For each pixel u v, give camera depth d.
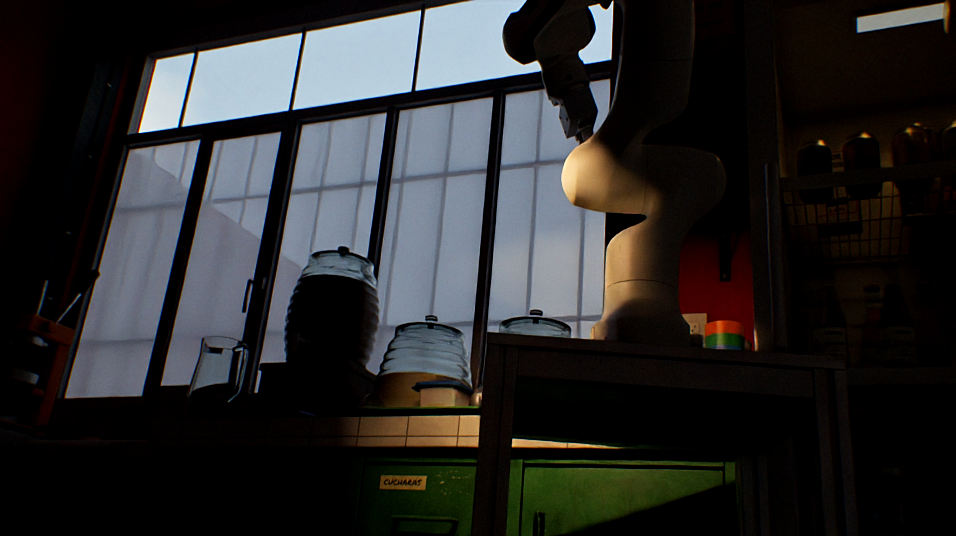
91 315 3.096
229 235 2.980
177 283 2.971
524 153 2.687
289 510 2.392
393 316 2.640
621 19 2.711
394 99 2.929
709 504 1.512
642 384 1.091
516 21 1.680
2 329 2.938
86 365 3.016
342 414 1.850
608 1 1.330
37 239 3.043
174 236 3.095
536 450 1.661
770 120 1.683
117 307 3.066
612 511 1.566
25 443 2.290
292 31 3.265
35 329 2.745
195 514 2.153
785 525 1.412
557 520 1.596
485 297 2.532
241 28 3.333
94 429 2.794
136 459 2.102
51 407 2.790
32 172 3.153
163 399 2.810
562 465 1.645
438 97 2.863
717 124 2.394
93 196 3.237
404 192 2.800
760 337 1.536
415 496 1.714
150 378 2.864
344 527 1.746
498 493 1.043
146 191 3.231
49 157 3.184
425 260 2.673
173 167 3.227
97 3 3.423
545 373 1.098
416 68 2.963
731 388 1.088
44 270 3.020
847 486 1.041
